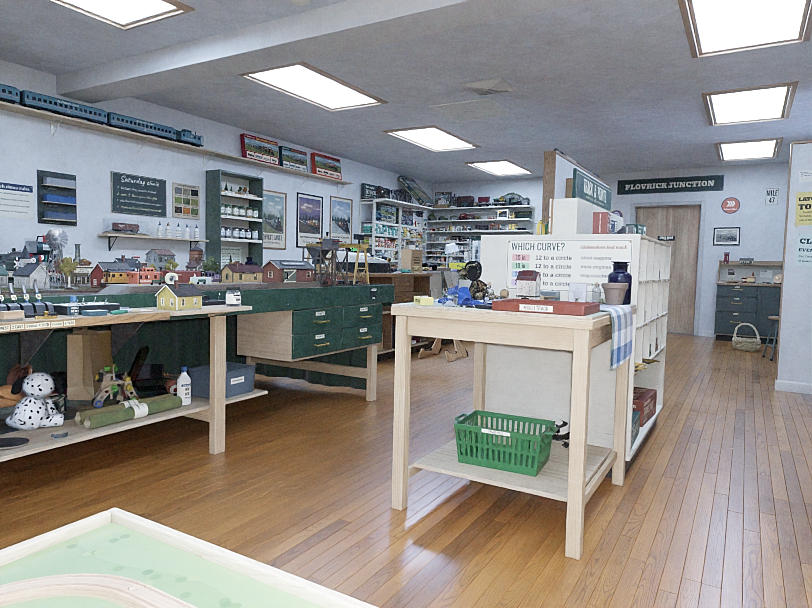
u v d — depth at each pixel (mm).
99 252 5623
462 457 2437
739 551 2105
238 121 6717
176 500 2427
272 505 2396
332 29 3631
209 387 3151
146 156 6004
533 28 3919
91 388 3083
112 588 951
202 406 3006
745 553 2092
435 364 5892
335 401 4218
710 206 8969
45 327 1910
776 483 2795
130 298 2438
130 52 4568
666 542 2158
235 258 7077
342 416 3808
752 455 3211
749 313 8300
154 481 2629
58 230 2742
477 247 8902
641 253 2927
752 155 7996
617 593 1810
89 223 5524
